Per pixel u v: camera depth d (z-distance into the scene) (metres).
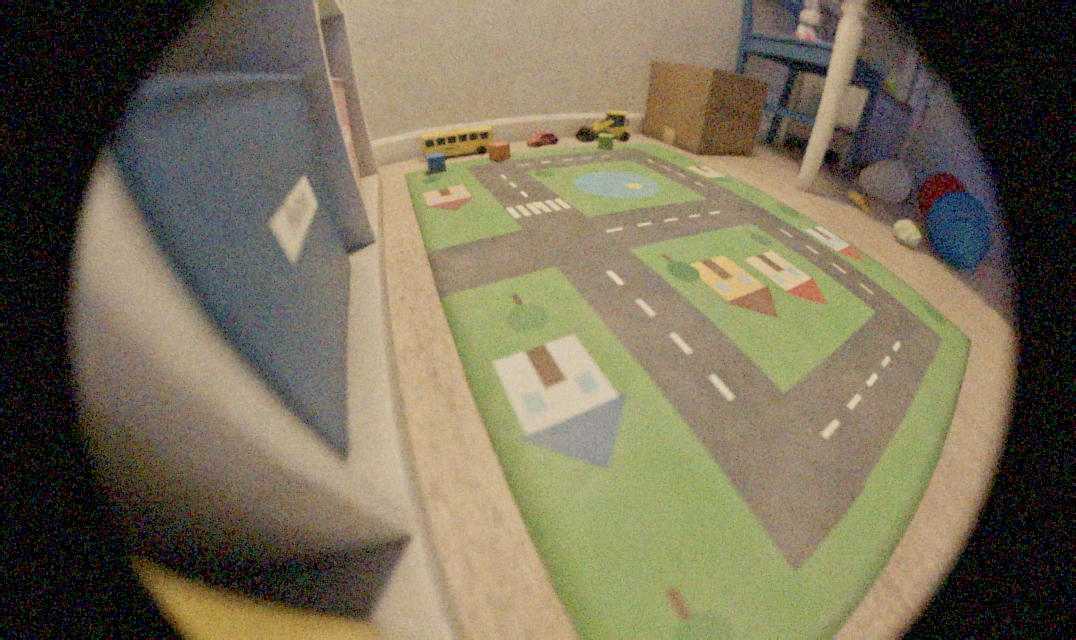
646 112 0.948
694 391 0.253
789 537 0.160
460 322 0.314
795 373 0.261
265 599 0.108
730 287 0.357
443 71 0.679
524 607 0.149
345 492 0.096
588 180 0.610
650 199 0.545
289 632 0.055
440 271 0.379
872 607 0.111
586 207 0.510
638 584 0.153
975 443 0.172
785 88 0.990
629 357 0.281
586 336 0.299
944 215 0.460
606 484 0.201
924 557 0.121
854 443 0.202
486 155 0.780
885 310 0.331
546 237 0.435
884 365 0.260
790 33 0.882
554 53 0.746
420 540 0.147
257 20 0.156
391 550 0.140
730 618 0.131
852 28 0.362
